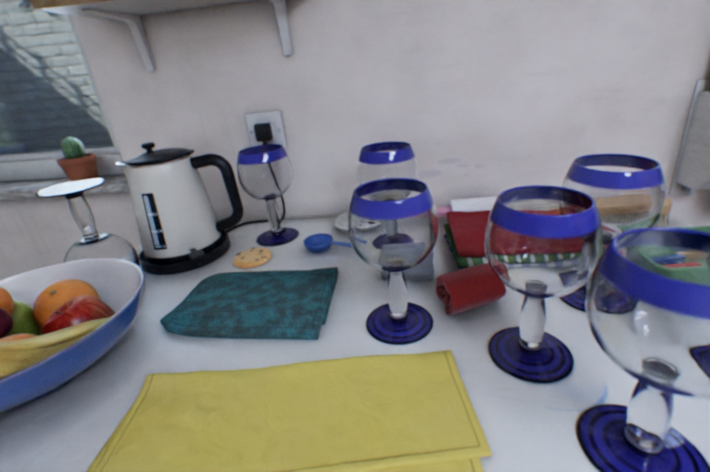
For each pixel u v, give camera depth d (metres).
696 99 0.742
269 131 0.850
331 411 0.408
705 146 0.724
